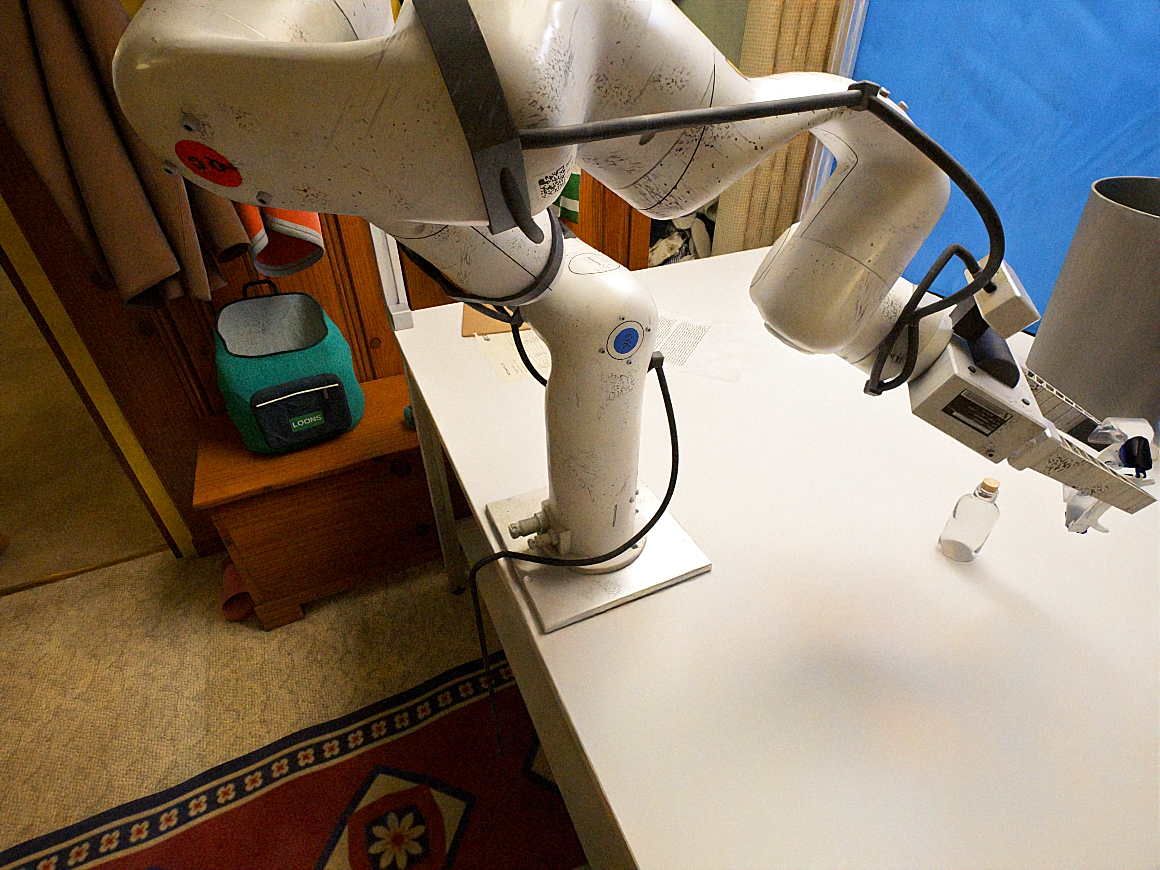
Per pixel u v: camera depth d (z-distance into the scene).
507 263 0.413
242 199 0.277
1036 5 0.959
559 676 0.543
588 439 0.541
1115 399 0.785
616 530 0.619
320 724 1.327
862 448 0.816
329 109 0.219
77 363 1.371
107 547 1.782
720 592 0.619
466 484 0.762
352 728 1.319
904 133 0.307
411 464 1.456
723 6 2.432
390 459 1.423
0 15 0.935
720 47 2.507
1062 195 0.991
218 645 1.505
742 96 0.293
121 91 0.235
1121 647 0.563
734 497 0.737
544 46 0.218
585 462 0.558
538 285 0.429
